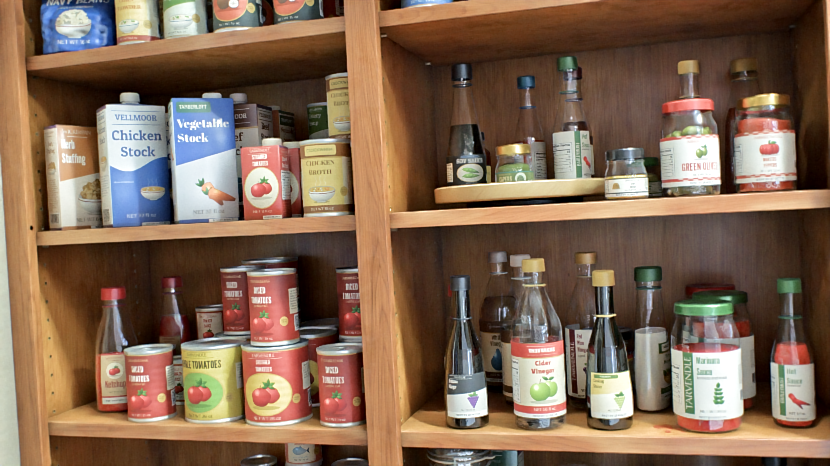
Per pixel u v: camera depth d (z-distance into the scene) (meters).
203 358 1.240
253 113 1.340
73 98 1.436
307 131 1.532
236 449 1.597
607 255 1.388
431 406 1.280
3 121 1.284
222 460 1.606
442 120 1.460
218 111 1.257
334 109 1.278
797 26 1.234
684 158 1.034
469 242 1.454
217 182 1.256
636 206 1.043
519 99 1.420
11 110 1.279
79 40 1.287
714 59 1.330
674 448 1.040
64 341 1.385
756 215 1.321
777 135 1.017
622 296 1.384
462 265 1.459
